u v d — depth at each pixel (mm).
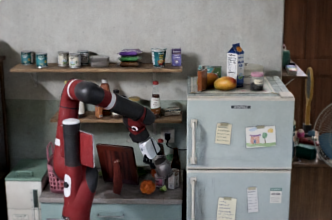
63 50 3695
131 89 3737
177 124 3779
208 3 3597
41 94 3766
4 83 3758
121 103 3024
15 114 3803
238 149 3130
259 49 3650
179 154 3825
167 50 3672
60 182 3412
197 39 3650
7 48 3705
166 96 3740
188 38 3650
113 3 3617
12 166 3886
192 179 3173
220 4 3595
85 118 3597
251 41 3640
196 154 3145
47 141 3837
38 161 3746
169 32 3646
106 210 3394
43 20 3656
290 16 6247
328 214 4055
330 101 6443
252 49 3652
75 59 3516
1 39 3693
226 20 3616
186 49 3666
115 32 3658
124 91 3742
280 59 3660
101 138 3819
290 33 6289
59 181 3410
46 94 3765
